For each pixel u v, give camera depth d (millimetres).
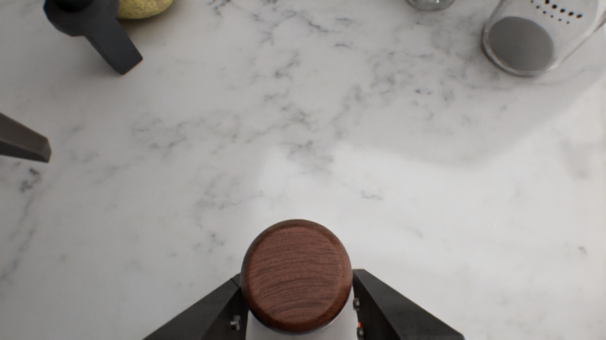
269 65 257
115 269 203
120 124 238
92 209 216
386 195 221
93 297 197
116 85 249
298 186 223
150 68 255
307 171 226
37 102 243
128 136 234
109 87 248
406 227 214
